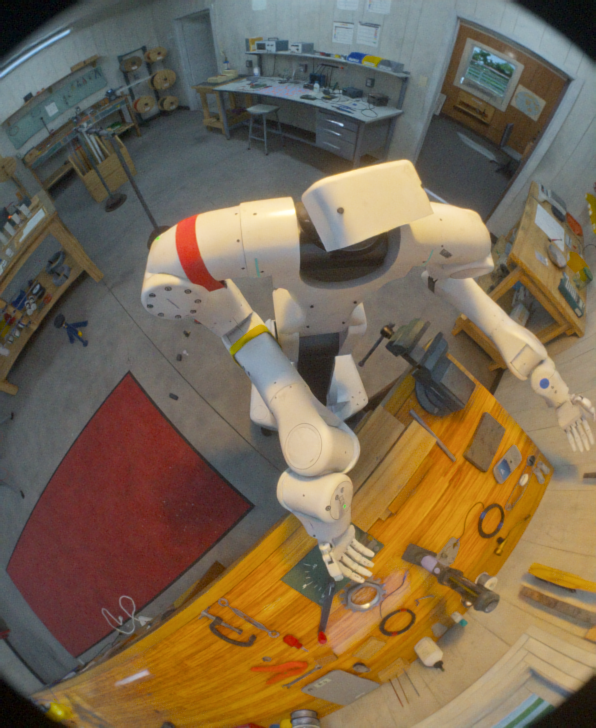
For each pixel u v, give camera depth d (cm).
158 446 154.7
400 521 62.5
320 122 167.1
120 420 158.5
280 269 32.3
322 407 44.3
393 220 22.4
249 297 183.9
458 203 223.2
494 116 240.1
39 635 79.9
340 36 105.7
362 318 58.3
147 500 144.4
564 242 101.5
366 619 53.3
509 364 52.6
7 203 187.9
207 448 155.8
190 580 130.1
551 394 45.2
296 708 38.9
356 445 41.5
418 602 52.5
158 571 129.9
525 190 137.7
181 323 178.5
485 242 31.6
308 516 38.6
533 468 64.8
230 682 43.6
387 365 171.1
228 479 150.9
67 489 141.6
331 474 38.2
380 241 31.0
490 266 34.6
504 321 52.0
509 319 52.0
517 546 56.7
